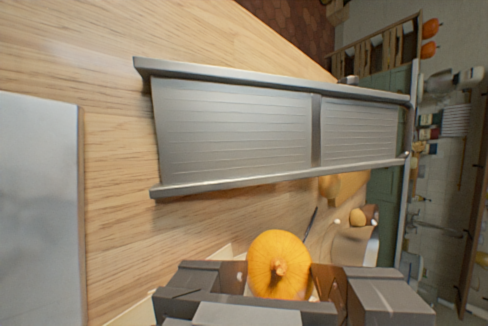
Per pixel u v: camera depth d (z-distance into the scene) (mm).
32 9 99
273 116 171
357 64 1703
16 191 92
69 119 104
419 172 1500
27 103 92
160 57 151
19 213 93
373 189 1503
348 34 2027
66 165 105
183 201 176
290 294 133
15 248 92
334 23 2039
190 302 61
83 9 114
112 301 139
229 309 56
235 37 206
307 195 368
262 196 264
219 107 149
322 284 109
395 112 255
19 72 98
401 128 1306
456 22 1342
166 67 123
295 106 180
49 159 100
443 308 1533
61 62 109
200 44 176
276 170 180
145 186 151
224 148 155
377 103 236
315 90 183
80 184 112
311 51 1759
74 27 112
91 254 128
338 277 79
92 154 124
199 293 64
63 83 111
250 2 1143
